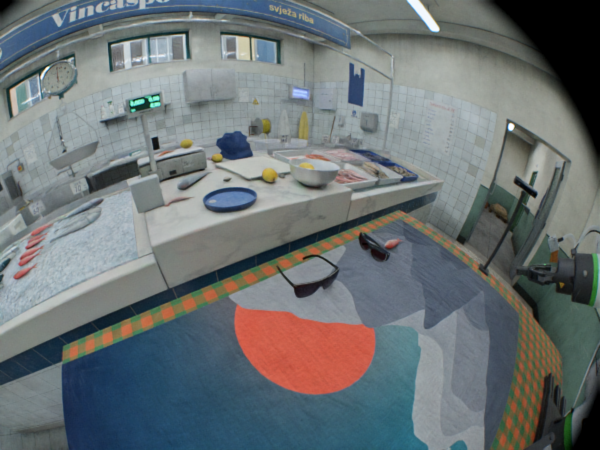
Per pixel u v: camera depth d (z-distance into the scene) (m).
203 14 1.337
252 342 0.424
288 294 0.520
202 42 1.761
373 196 0.825
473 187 1.576
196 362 0.390
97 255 0.553
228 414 0.312
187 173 0.942
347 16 1.162
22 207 1.511
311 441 0.266
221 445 0.268
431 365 0.330
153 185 0.575
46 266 0.517
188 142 0.904
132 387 0.338
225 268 0.673
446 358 0.332
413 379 0.318
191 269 0.568
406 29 0.826
